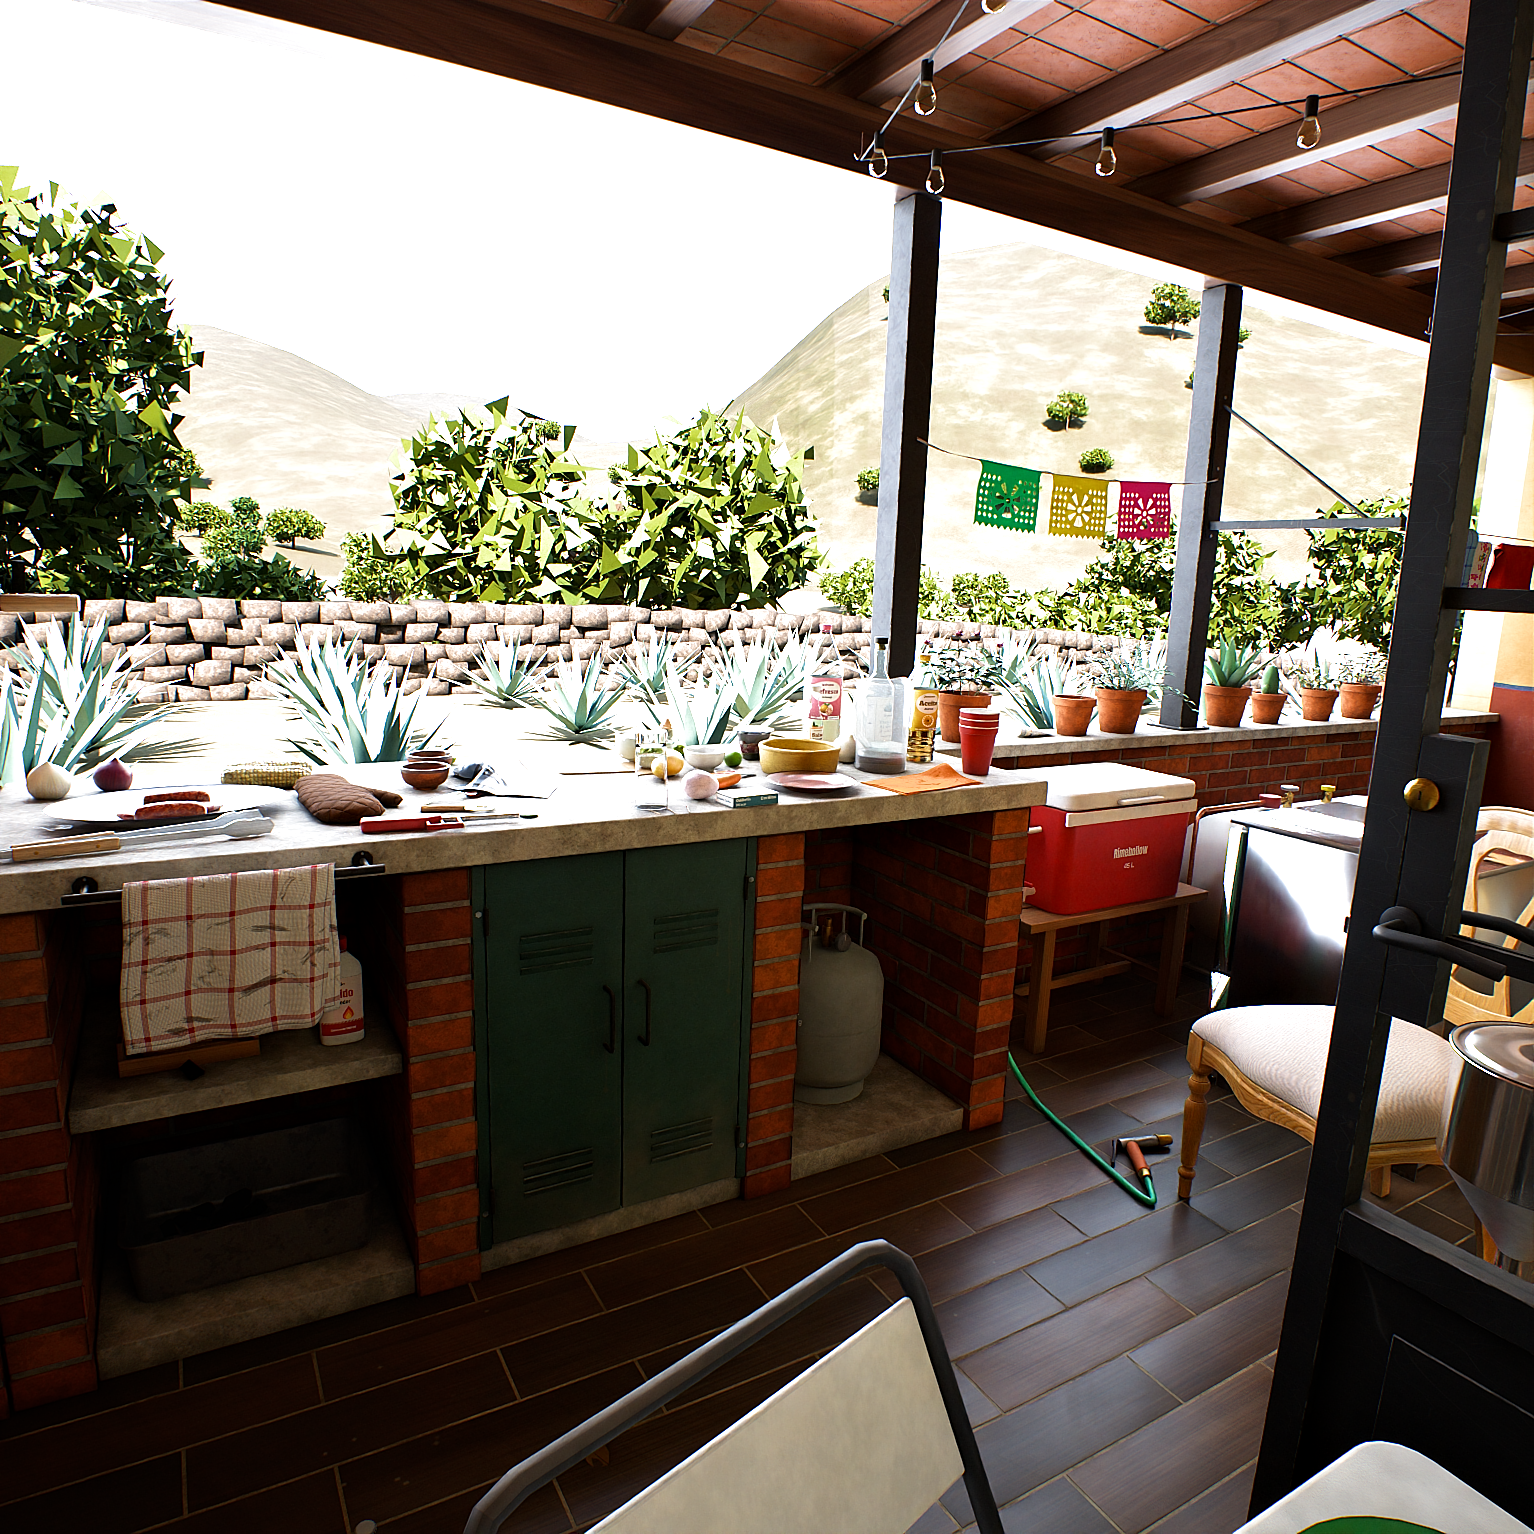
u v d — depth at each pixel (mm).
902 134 2714
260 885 1522
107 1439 1536
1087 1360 1797
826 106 2590
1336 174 3172
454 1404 1647
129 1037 1467
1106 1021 3249
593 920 1933
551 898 1882
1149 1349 1827
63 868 1458
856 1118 2489
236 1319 1743
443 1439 1577
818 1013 2465
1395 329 3966
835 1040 2478
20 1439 1524
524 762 2386
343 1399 1644
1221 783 3896
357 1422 1600
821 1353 1796
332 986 1638
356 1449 1549
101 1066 1734
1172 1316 1914
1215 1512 1492
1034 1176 2371
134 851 1557
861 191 2799
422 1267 1884
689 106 2414
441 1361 1738
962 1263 2053
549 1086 1950
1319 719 4196
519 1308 1876
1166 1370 1777
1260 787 4027
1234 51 2336
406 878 1739
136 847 1579
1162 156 3119
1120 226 3156
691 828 1965
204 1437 1553
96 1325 1698
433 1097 1834
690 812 1965
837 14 2405
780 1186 2281
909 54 2434
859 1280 1992
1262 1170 2420
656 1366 1751
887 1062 2789
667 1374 702
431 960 1787
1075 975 3270
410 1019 1787
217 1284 1806
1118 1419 1665
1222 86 2657
